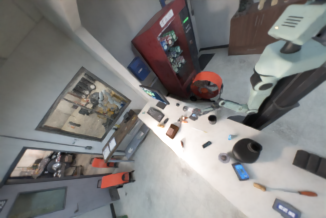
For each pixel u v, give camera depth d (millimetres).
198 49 3069
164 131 1190
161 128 1242
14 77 934
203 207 1312
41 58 1023
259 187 523
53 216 1246
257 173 574
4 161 1106
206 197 1351
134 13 1477
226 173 667
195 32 2636
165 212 1547
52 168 4457
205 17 2229
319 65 307
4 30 652
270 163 560
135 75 1946
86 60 1332
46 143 1379
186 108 1119
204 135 891
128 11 1411
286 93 503
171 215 1479
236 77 1980
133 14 1474
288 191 467
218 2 1838
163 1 1755
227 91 1955
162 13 1151
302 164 460
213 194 1323
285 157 533
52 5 499
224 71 2231
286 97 509
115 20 1355
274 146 585
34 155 15141
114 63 1112
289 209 429
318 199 397
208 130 891
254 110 738
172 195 1621
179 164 1819
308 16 223
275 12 1273
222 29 2239
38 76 1065
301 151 483
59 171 3539
